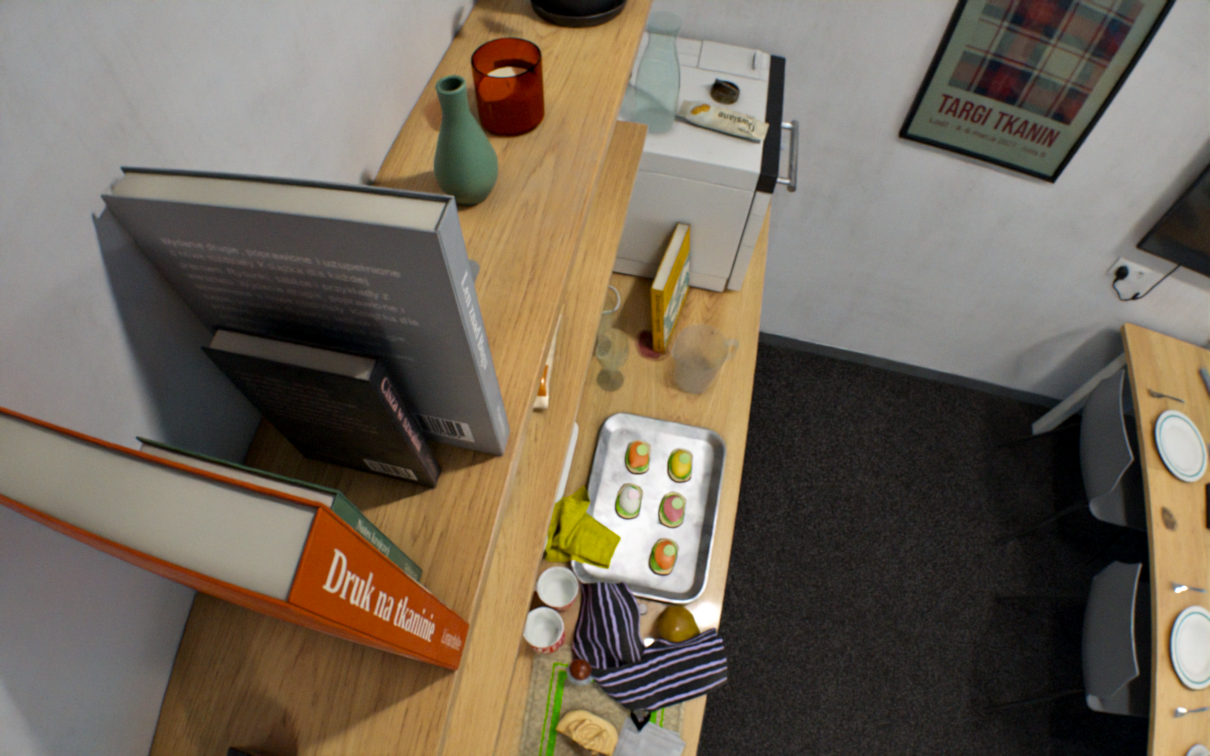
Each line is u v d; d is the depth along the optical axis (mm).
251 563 225
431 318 397
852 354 2711
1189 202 1461
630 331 1734
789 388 2699
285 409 478
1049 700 2163
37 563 344
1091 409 2018
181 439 488
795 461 2568
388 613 324
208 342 502
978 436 2624
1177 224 1546
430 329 410
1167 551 1660
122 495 234
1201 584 1611
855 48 1492
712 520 1508
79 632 388
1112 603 1655
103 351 384
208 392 515
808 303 2489
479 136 640
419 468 535
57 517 228
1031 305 2158
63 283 336
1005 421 2656
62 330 343
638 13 875
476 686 853
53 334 336
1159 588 1612
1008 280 2083
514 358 634
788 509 2487
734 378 1683
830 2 1395
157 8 343
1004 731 2123
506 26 857
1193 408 1872
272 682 505
